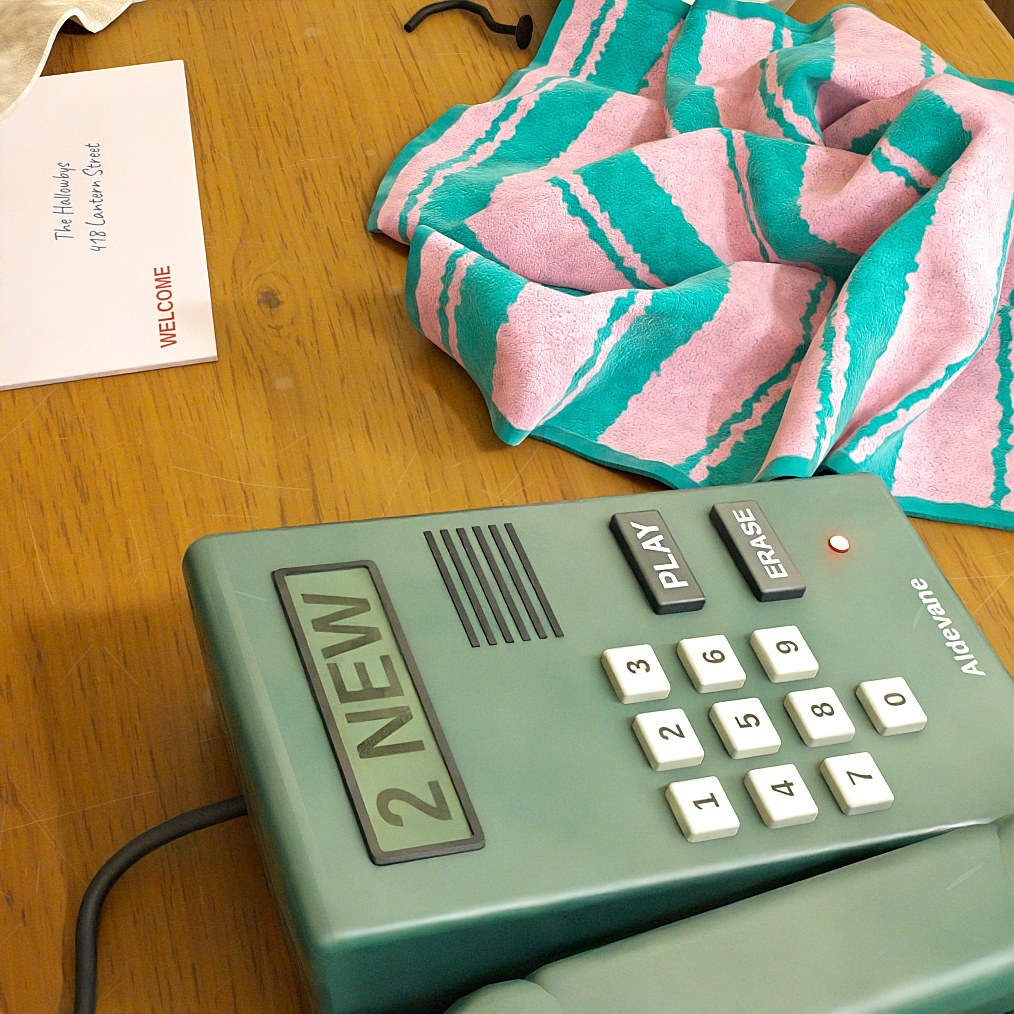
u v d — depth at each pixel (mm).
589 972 415
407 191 670
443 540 505
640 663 482
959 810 475
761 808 460
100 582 571
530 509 521
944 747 489
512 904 429
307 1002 453
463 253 602
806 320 625
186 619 561
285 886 426
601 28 724
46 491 596
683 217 633
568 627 492
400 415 614
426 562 498
